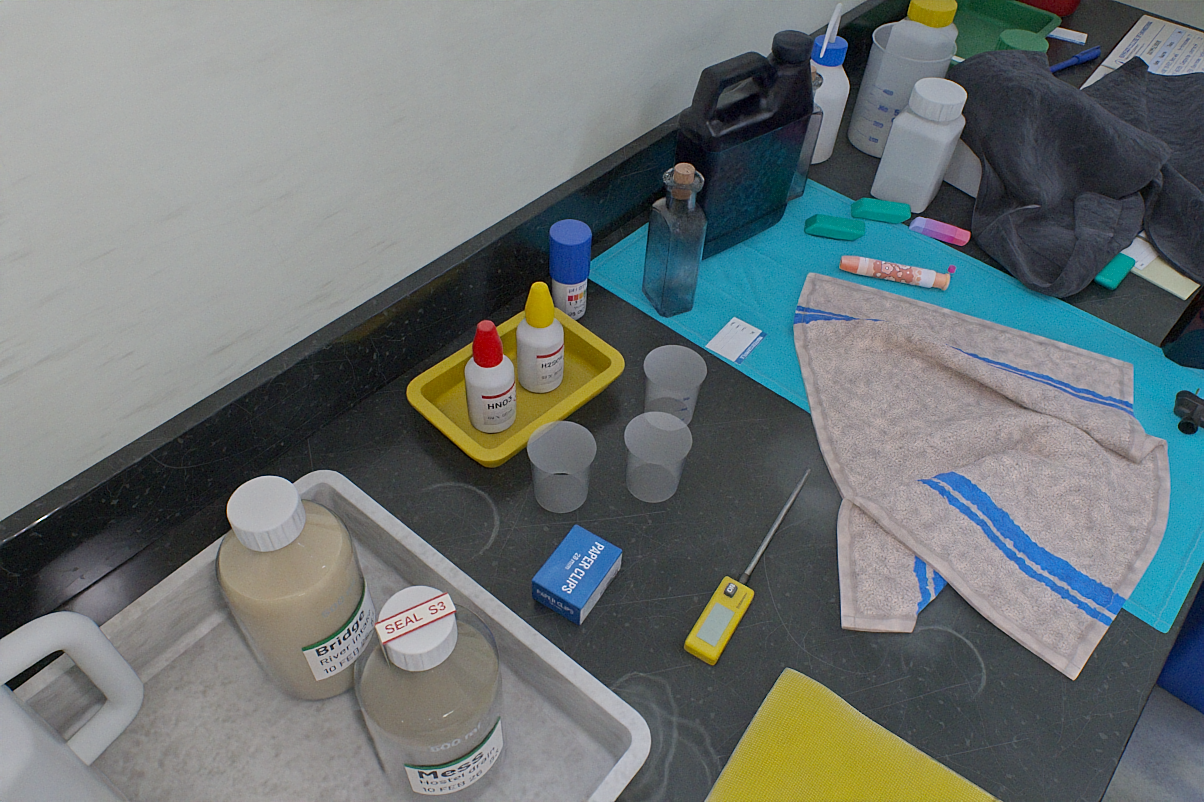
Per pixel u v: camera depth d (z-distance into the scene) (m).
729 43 0.901
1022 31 0.961
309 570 0.471
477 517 0.649
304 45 0.527
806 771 0.527
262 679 0.555
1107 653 0.599
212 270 0.561
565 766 0.528
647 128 0.866
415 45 0.591
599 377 0.709
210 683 0.552
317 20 0.524
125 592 0.595
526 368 0.709
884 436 0.713
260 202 0.562
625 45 0.768
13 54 0.412
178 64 0.474
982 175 0.894
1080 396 0.750
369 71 0.573
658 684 0.569
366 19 0.550
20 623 0.568
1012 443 0.703
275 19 0.503
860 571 0.626
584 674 0.519
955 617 0.612
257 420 0.636
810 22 1.014
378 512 0.588
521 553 0.630
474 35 0.627
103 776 0.481
